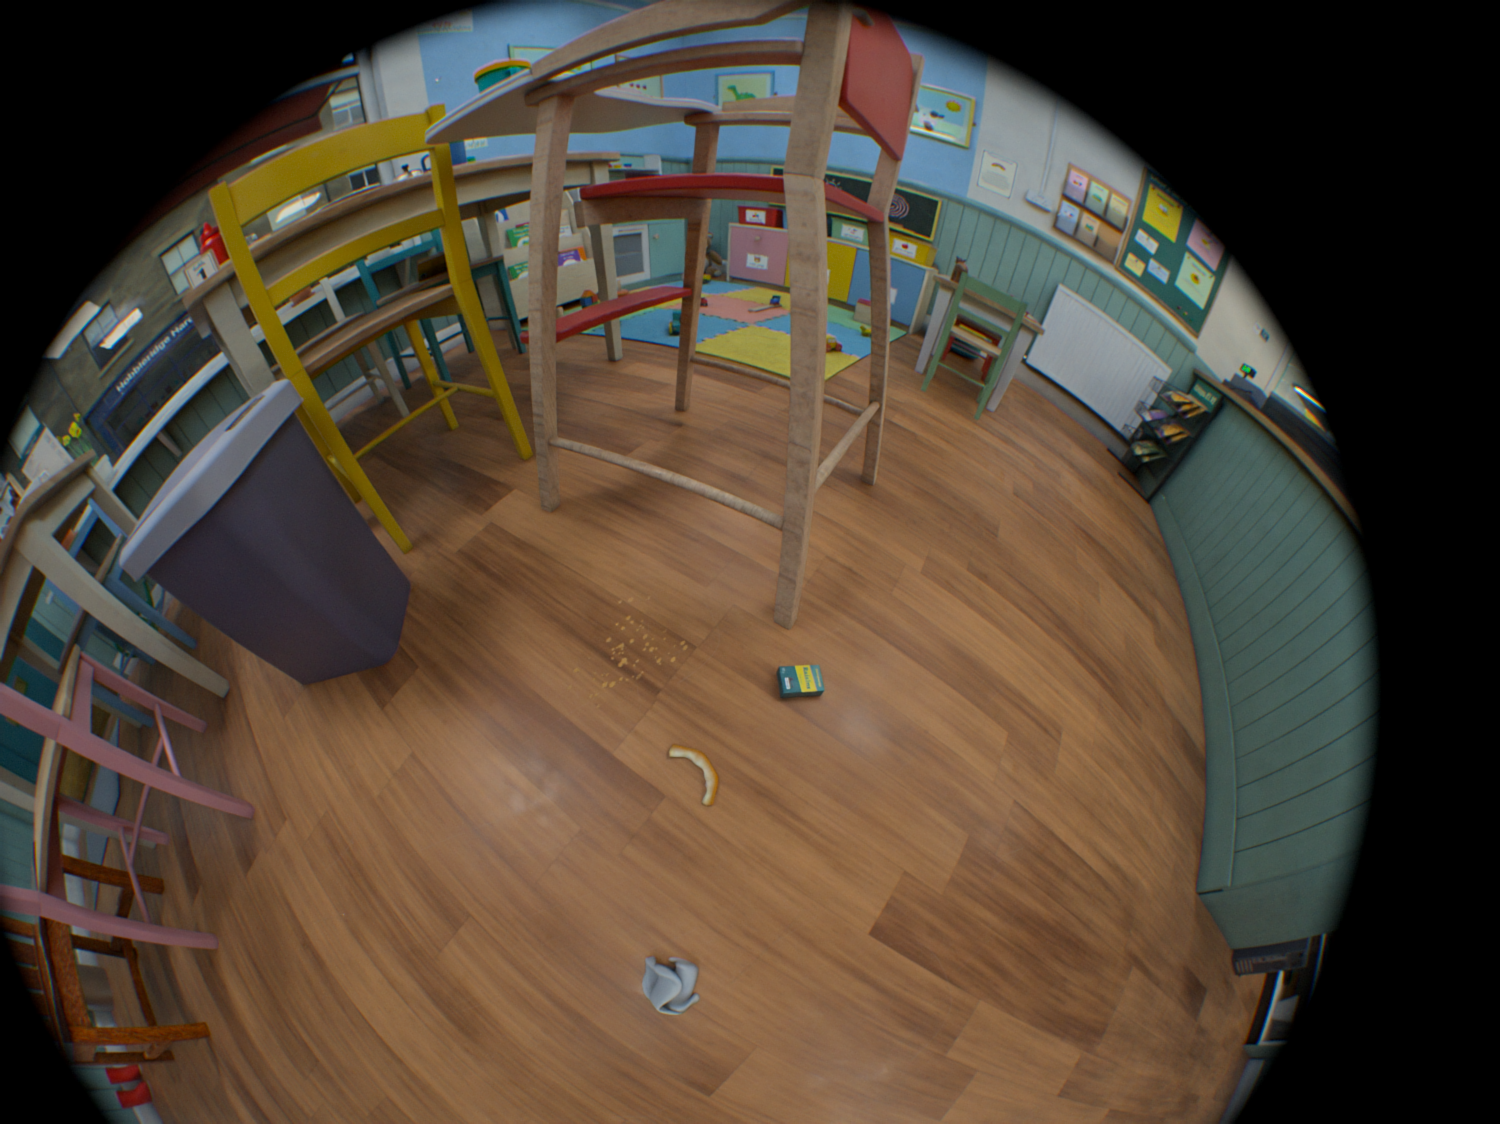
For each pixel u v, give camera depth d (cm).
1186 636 59.6
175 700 59.3
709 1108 32.7
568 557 67.1
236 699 58.3
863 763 51.1
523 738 54.0
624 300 49.1
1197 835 35.6
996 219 57.0
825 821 48.3
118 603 24.6
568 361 108.3
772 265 148.0
